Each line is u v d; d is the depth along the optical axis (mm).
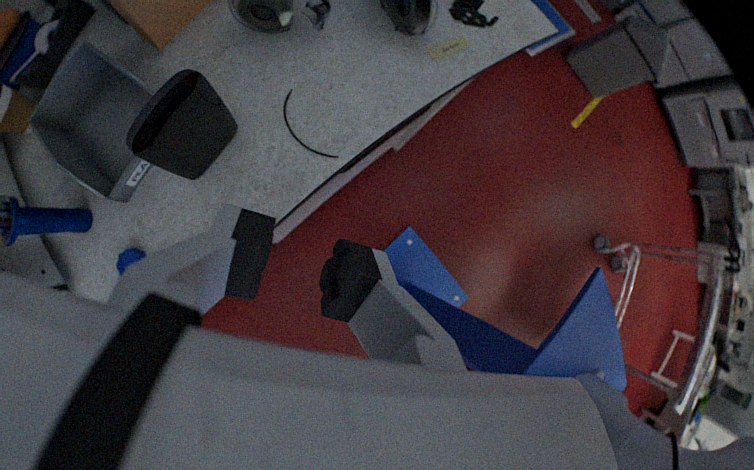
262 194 234
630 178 1182
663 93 971
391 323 68
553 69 988
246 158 226
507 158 1108
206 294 57
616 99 1033
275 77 209
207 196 230
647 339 1544
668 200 1264
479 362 525
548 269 1252
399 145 985
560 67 983
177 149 154
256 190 233
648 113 1058
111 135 197
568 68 982
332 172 236
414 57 213
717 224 1081
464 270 1208
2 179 147
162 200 225
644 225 1277
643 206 1242
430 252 1163
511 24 200
